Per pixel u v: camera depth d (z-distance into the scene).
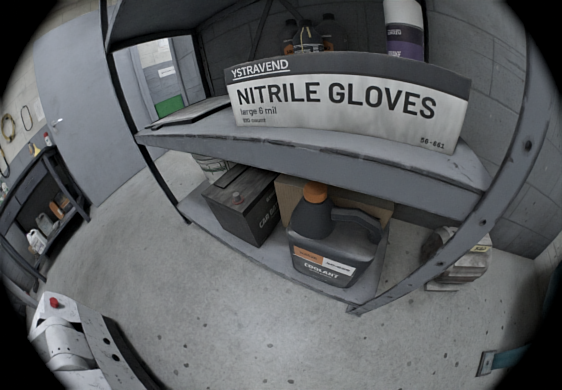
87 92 0.612
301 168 0.150
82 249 0.621
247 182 0.462
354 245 0.263
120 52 0.705
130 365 0.154
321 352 0.312
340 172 0.130
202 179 1.077
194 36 0.475
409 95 0.090
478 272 0.220
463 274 0.250
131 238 0.712
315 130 0.151
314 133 0.145
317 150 0.129
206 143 0.204
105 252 0.622
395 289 0.190
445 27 0.126
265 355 0.321
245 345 0.348
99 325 0.197
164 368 0.233
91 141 0.839
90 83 0.597
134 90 1.064
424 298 0.347
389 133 0.119
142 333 0.322
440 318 0.265
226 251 0.631
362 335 0.327
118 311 0.365
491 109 0.167
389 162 0.101
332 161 0.128
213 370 0.269
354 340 0.321
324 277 0.353
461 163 0.087
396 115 0.106
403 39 0.123
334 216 0.273
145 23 0.217
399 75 0.084
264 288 0.501
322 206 0.266
